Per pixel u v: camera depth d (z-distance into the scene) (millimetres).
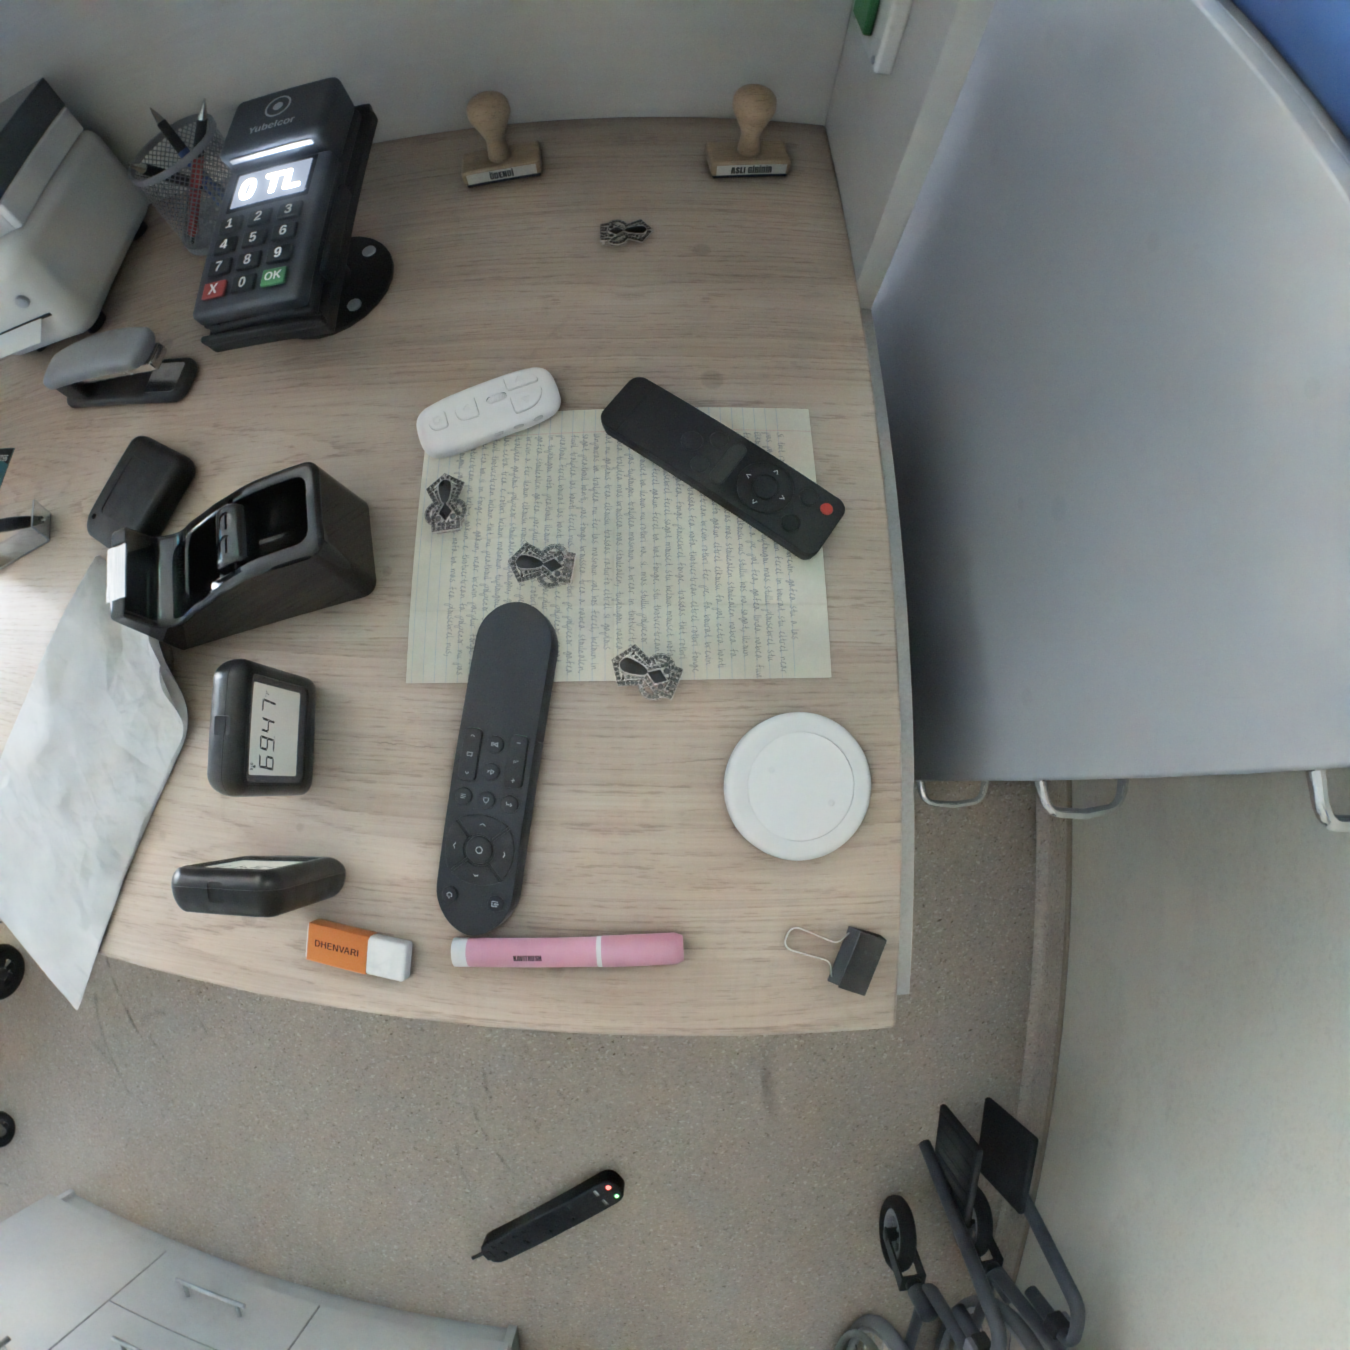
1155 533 213
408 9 311
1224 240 147
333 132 299
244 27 290
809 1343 878
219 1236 917
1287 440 141
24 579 374
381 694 355
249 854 341
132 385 389
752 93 344
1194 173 150
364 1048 1001
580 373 386
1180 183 159
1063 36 191
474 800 330
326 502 315
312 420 386
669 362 387
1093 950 861
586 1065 996
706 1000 325
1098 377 239
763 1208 942
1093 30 170
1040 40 210
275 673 304
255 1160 956
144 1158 945
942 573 432
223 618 337
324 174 304
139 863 339
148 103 329
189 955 330
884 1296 895
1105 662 250
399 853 340
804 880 335
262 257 304
